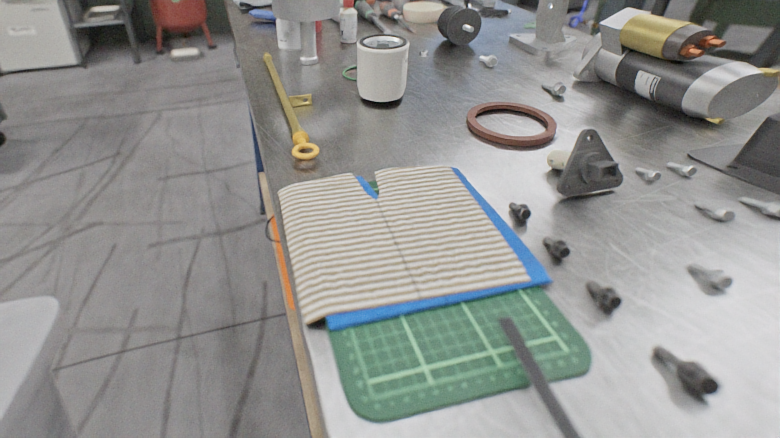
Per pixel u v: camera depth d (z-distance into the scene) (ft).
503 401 0.963
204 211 5.951
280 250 4.342
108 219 5.885
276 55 2.903
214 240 5.463
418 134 1.949
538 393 0.918
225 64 10.762
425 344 1.068
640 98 2.180
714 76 1.863
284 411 3.695
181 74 10.274
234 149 7.306
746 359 1.080
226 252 5.279
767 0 8.254
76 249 5.423
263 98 2.330
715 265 1.289
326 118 2.110
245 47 3.062
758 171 1.643
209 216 5.858
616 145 1.821
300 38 2.692
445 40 3.044
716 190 1.566
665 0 6.693
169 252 5.317
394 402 0.955
